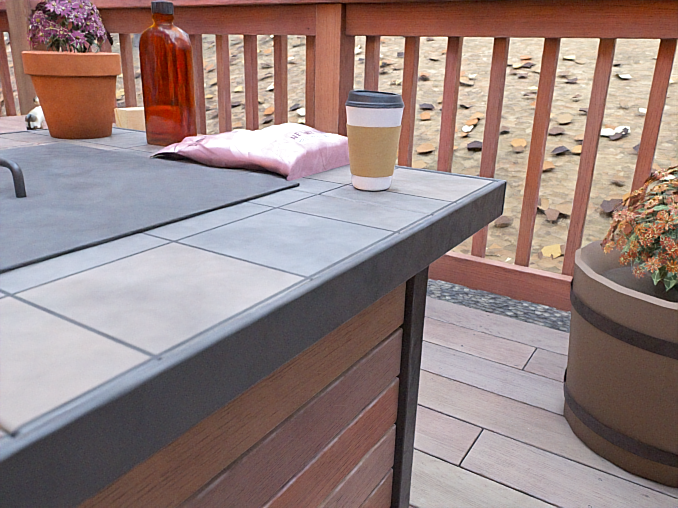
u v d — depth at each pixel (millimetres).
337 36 1712
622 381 1062
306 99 1906
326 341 582
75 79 918
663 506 1025
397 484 824
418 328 759
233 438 481
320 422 605
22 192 578
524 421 1253
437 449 1158
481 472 1097
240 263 428
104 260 427
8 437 234
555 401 1328
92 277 395
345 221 540
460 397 1334
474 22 1514
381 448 765
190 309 351
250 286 387
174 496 432
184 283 389
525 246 1638
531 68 3794
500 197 718
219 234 493
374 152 635
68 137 960
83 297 364
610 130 2840
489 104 1587
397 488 827
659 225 1050
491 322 1712
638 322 1006
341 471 673
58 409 252
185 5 1969
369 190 658
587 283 1097
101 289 376
